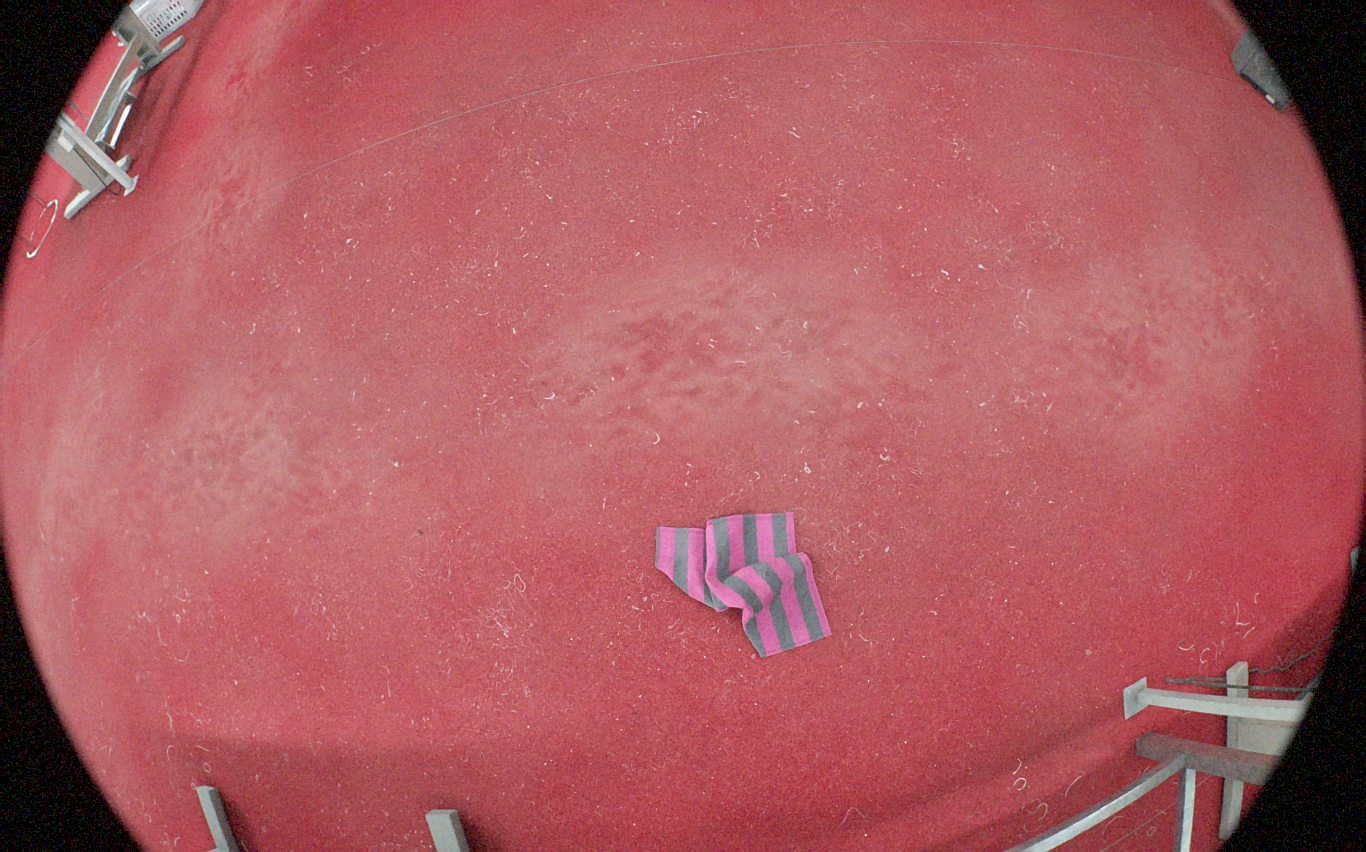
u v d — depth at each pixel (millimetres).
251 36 1613
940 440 1096
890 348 1146
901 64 1344
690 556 1056
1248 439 1046
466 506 1107
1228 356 1104
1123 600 988
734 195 1247
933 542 1050
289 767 973
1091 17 1432
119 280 1343
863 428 1110
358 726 1001
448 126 1350
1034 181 1239
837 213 1227
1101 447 1072
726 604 983
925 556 1044
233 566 1092
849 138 1279
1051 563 1022
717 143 1286
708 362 1155
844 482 1087
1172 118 1308
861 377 1134
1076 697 947
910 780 936
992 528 1048
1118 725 917
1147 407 1087
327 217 1305
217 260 1308
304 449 1152
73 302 1355
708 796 953
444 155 1324
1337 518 953
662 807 950
